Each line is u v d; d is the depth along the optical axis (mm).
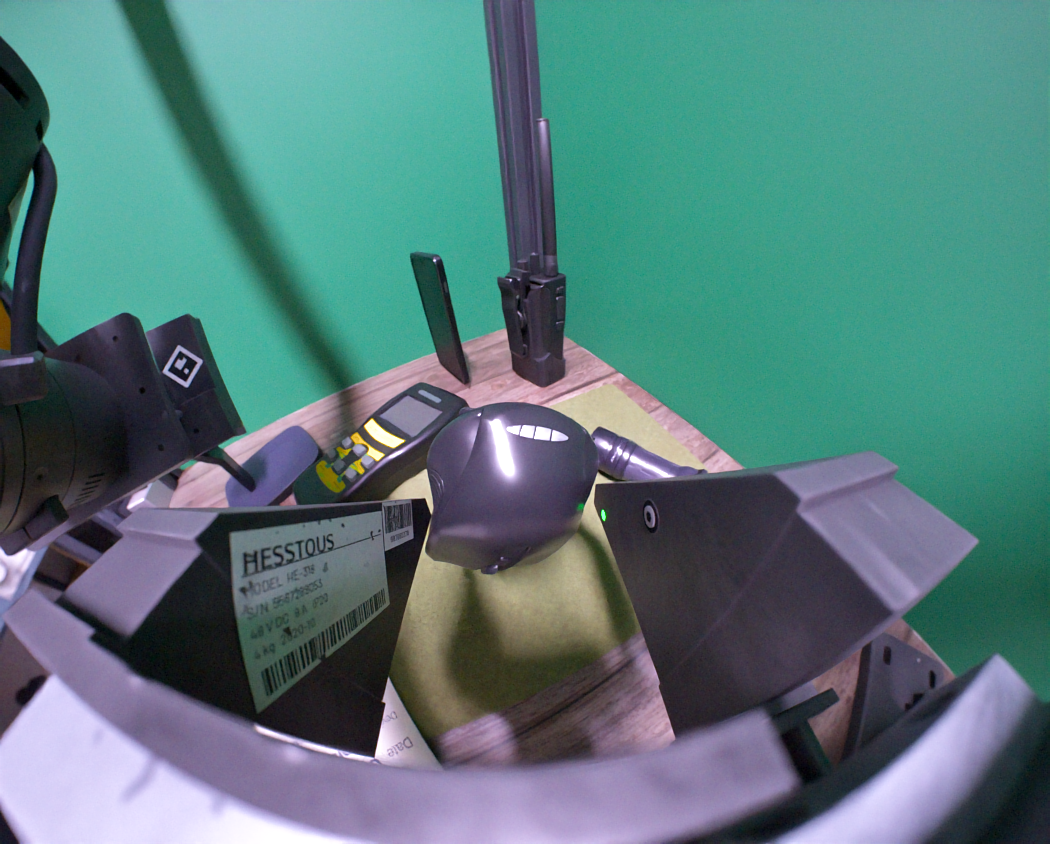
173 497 231
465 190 269
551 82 180
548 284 232
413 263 262
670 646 51
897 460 98
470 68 178
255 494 218
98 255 103
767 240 126
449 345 299
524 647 140
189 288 177
